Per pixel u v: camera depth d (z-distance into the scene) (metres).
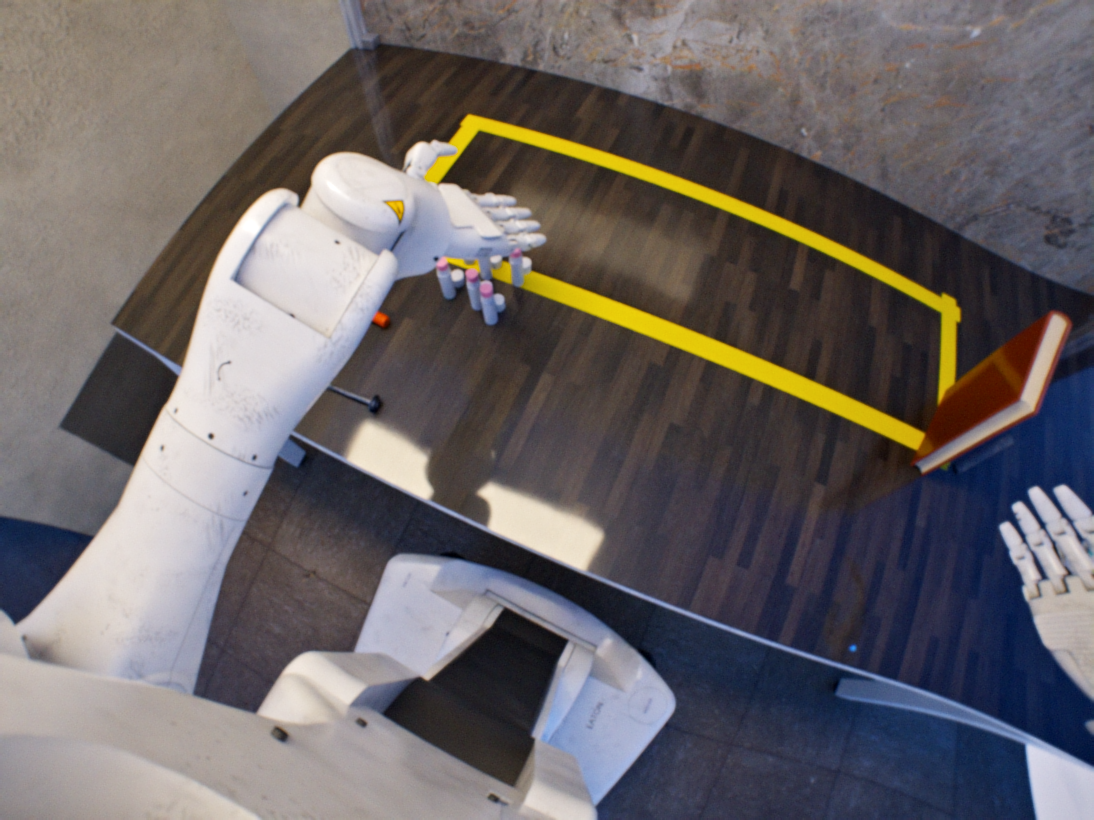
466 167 0.810
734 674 1.170
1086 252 0.679
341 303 0.307
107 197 1.003
